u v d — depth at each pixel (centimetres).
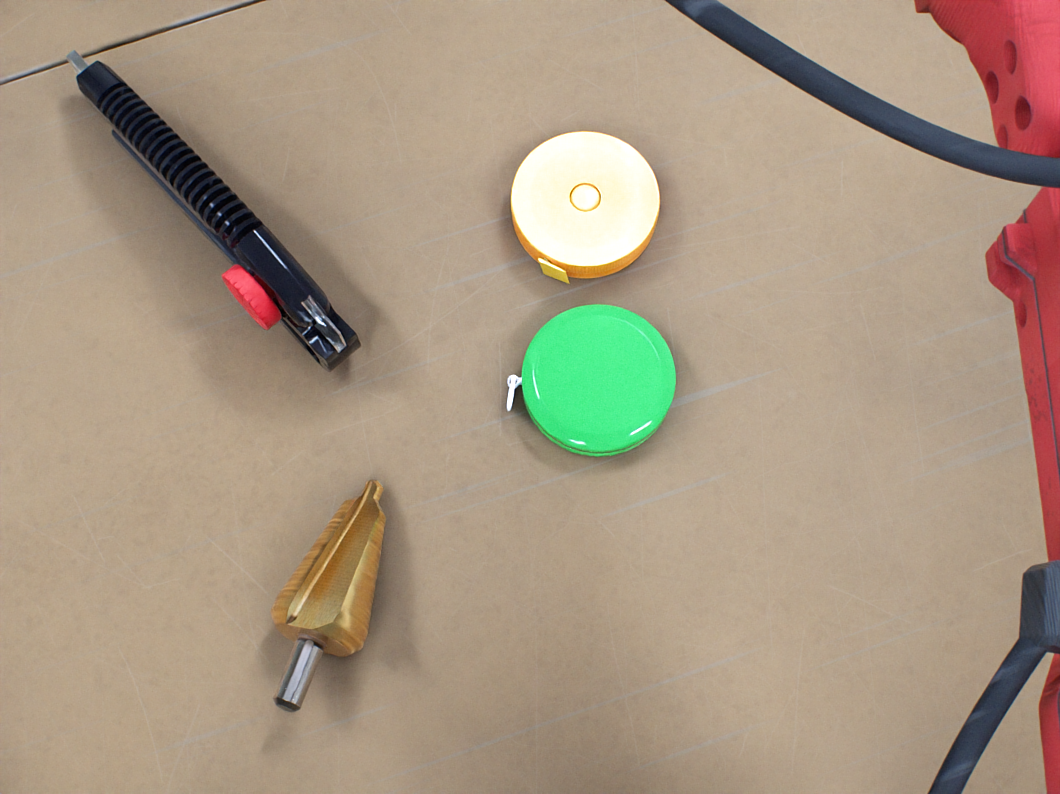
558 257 49.2
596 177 50.0
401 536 47.9
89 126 52.3
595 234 49.4
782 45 19.7
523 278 50.5
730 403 49.1
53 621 47.2
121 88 49.1
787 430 48.8
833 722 46.1
